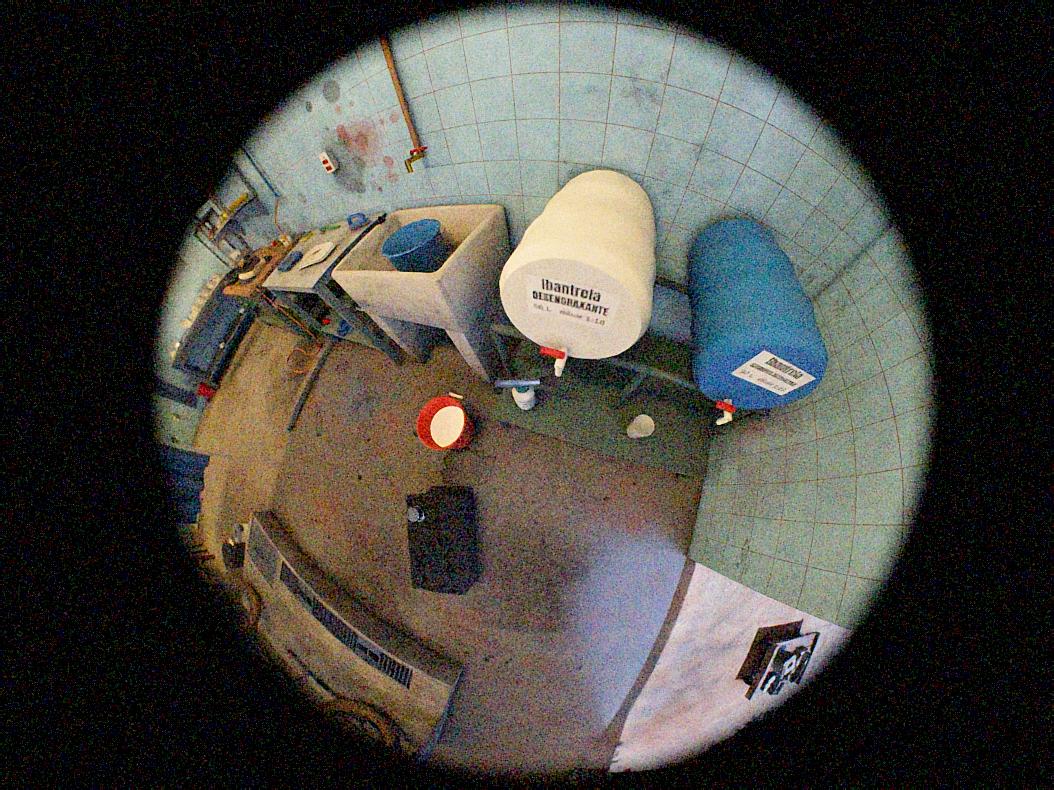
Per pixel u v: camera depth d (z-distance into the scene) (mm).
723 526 825
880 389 255
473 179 672
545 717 595
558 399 1075
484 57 236
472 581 895
